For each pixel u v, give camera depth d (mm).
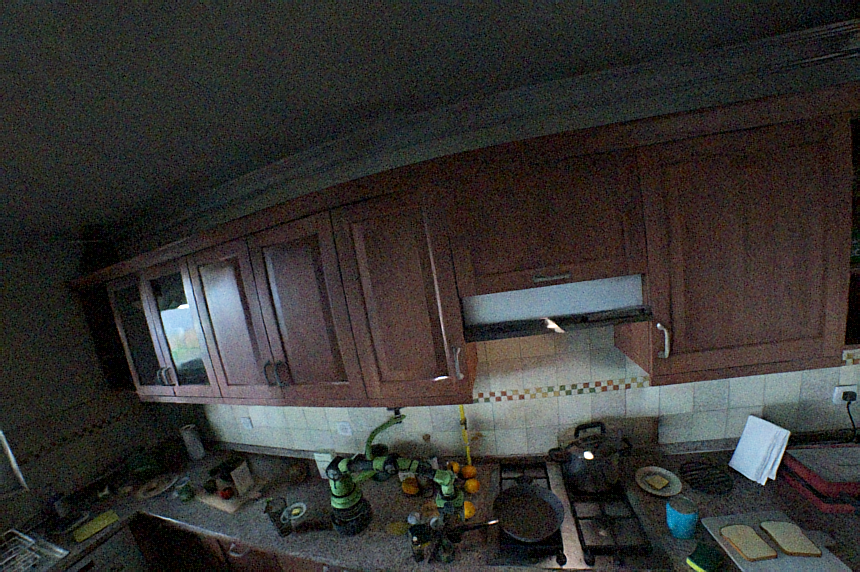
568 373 1227
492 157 842
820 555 629
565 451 1097
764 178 678
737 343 774
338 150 1262
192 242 1188
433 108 1086
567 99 1020
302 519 1190
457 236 932
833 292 675
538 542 912
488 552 914
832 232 653
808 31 734
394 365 1066
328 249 1050
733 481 937
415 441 1474
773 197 680
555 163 820
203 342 1307
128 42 502
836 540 661
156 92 661
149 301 1370
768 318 734
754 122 652
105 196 1163
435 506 1153
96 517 1278
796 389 989
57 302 1497
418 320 1014
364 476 1245
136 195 1246
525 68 877
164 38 518
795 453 858
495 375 1310
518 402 1306
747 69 847
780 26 719
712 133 690
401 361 1057
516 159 834
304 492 1369
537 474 1239
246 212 1498
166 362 1417
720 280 754
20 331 1326
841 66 783
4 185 852
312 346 1141
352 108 985
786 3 630
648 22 689
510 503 1060
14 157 732
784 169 661
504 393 1314
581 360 1204
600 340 1170
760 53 807
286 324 1155
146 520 1365
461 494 1006
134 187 1159
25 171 813
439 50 746
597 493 1013
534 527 930
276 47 624
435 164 875
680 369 824
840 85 565
